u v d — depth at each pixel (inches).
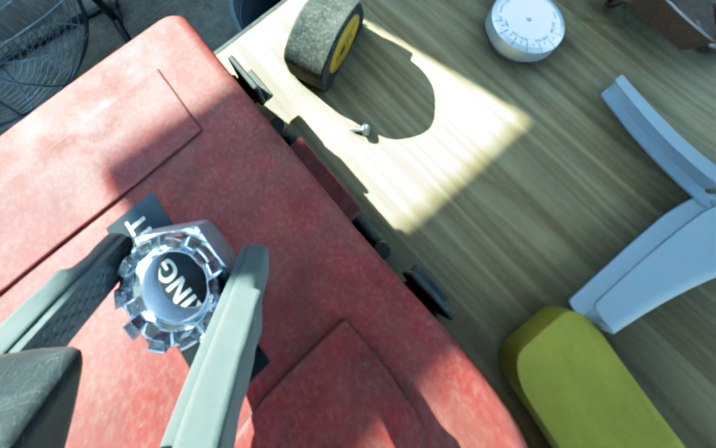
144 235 7.32
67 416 3.31
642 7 13.47
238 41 16.15
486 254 12.20
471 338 11.15
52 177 9.97
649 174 12.92
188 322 6.86
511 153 13.61
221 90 10.91
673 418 10.67
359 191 13.32
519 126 14.02
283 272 8.84
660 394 10.78
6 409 3.08
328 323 8.31
